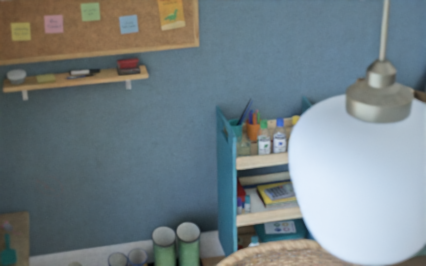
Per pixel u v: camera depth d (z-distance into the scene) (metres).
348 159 1.094
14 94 3.363
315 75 3.651
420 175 1.082
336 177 1.101
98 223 3.741
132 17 3.316
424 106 1.202
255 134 3.556
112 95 3.467
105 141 3.558
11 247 3.316
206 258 3.943
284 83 3.633
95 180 3.635
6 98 3.363
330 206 1.128
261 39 3.509
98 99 3.460
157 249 3.500
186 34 3.406
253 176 3.786
